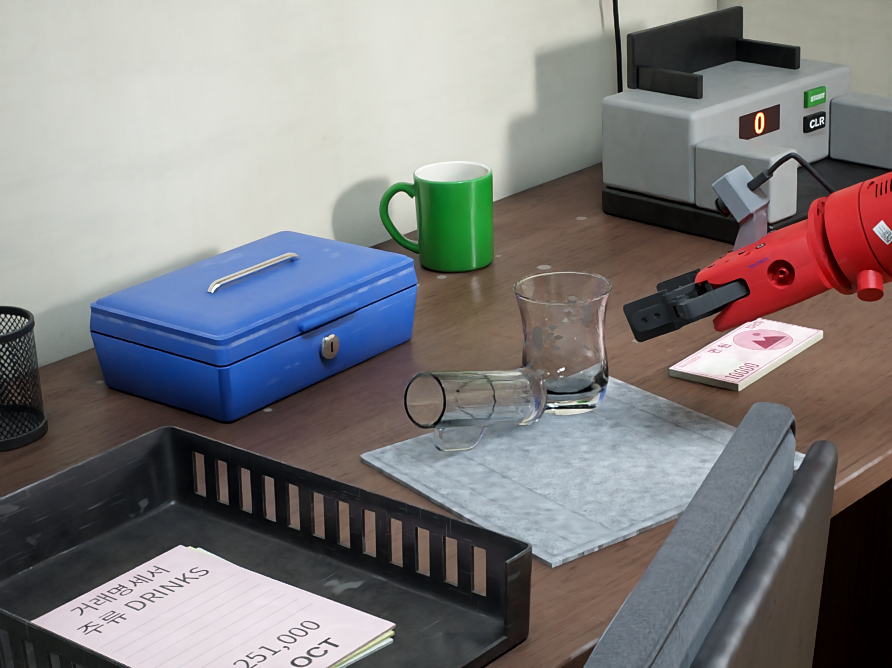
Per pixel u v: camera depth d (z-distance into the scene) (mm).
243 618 1240
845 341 1686
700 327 1735
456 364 1676
